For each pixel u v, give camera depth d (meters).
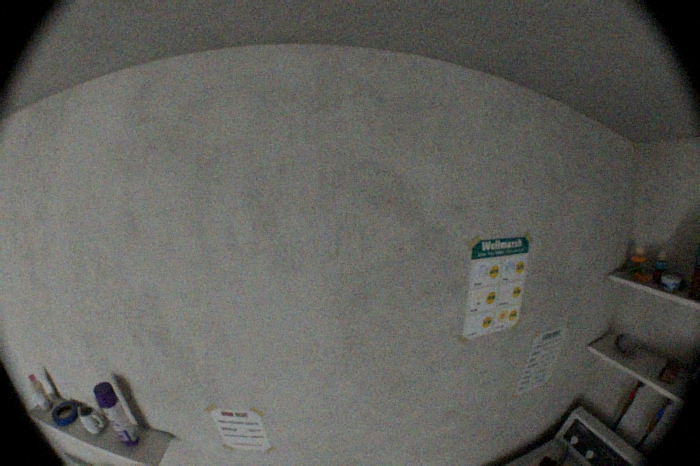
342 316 0.551
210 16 0.309
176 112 0.434
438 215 0.550
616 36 0.210
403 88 0.498
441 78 0.506
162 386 0.512
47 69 0.240
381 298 0.558
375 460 0.654
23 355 0.402
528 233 0.598
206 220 0.479
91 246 0.435
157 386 0.510
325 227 0.518
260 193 0.489
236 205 0.485
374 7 0.330
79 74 0.321
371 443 0.634
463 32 0.371
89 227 0.428
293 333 0.541
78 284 0.437
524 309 0.638
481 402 0.677
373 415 0.612
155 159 0.441
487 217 0.571
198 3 0.266
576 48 0.299
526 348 0.670
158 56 0.387
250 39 0.411
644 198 0.644
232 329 0.519
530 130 0.559
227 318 0.514
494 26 0.327
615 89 0.371
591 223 0.649
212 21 0.325
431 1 0.297
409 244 0.550
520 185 0.575
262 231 0.501
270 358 0.542
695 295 0.316
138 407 0.508
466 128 0.532
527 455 0.737
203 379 0.526
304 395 0.570
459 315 0.599
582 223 0.639
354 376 0.581
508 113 0.543
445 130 0.525
